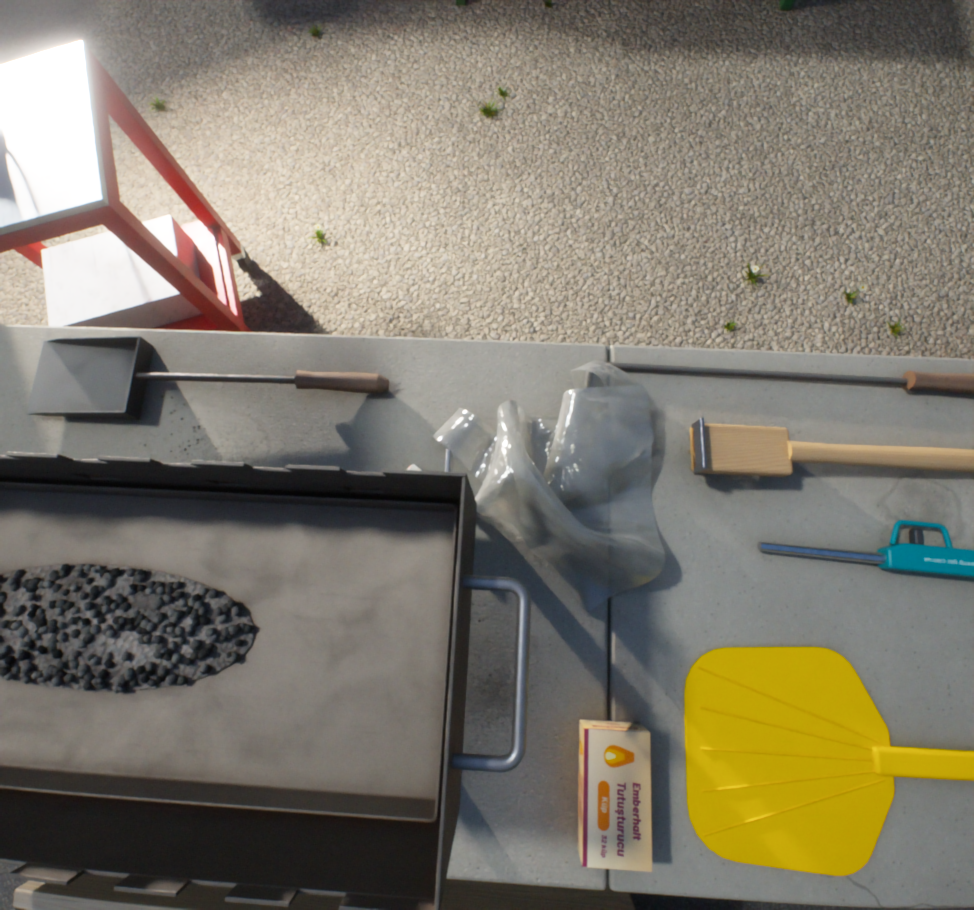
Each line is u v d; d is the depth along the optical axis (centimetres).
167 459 64.1
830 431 62.5
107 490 48.9
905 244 156.5
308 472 38.4
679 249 158.2
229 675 47.7
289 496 47.4
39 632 47.0
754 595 58.5
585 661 57.5
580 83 173.4
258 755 46.1
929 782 53.8
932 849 52.4
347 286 158.6
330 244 162.1
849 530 59.8
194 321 133.0
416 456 63.3
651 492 61.5
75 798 42.9
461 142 169.4
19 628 47.3
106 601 47.6
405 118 172.2
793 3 178.8
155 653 46.5
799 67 172.4
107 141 94.1
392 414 64.6
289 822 41.0
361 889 32.8
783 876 52.3
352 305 157.1
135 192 168.7
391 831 40.4
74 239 165.4
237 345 67.4
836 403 63.3
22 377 67.2
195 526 50.9
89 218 89.7
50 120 90.8
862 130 166.1
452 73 175.9
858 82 170.4
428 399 64.9
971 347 148.4
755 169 163.9
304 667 47.6
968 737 54.6
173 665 46.9
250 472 39.7
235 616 48.4
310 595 49.1
